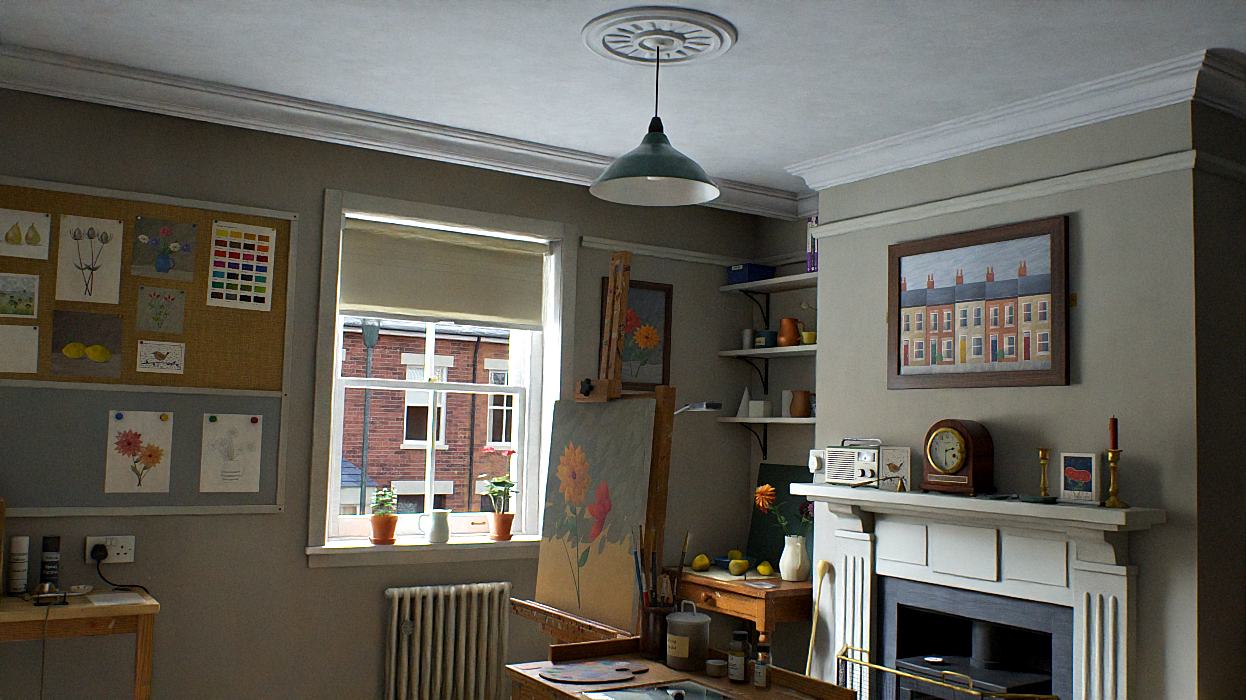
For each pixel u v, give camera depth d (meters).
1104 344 3.113
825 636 3.996
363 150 4.012
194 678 3.590
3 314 3.317
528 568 4.308
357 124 3.639
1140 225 3.040
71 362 3.419
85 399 3.435
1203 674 2.831
